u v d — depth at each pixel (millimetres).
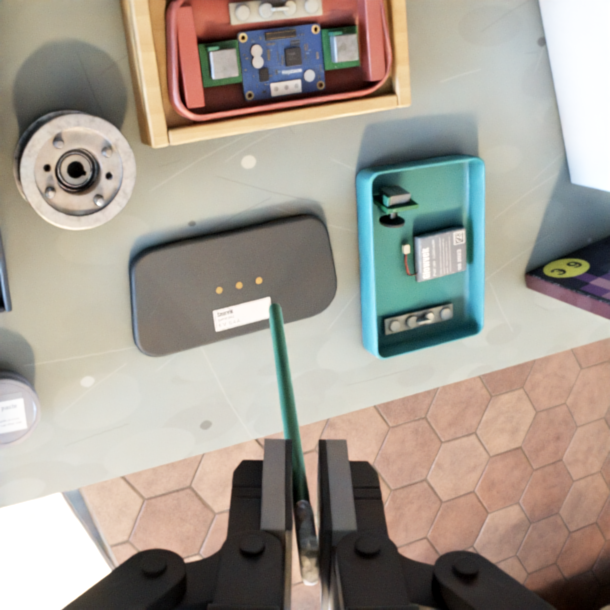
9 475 524
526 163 632
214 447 583
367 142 567
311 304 574
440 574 155
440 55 572
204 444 579
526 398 1970
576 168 641
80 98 478
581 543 2222
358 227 578
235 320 552
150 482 1597
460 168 604
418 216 600
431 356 644
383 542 164
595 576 2298
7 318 495
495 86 599
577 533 2201
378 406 1783
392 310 613
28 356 508
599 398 2085
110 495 1568
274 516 172
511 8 587
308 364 597
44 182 458
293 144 544
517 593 151
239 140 527
